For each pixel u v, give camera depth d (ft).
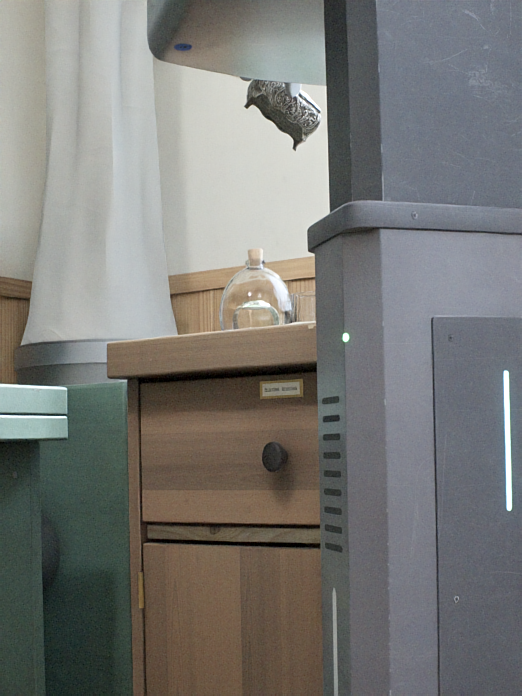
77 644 5.962
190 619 5.126
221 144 7.509
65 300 6.440
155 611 5.238
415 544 2.447
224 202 7.476
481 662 2.474
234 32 3.145
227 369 4.924
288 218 7.199
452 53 2.610
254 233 7.336
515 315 2.564
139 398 5.356
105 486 5.892
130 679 5.763
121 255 6.520
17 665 5.064
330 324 2.591
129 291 6.503
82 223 6.549
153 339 5.144
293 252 7.169
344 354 2.500
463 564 2.474
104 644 5.859
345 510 2.493
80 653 5.949
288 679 4.830
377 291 2.465
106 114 6.598
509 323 2.549
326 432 2.621
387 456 2.438
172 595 5.187
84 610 5.943
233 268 7.388
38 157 7.843
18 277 7.603
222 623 5.029
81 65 6.718
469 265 2.533
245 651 4.956
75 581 5.984
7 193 7.532
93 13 6.631
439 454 2.471
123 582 5.802
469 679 2.462
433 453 2.474
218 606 5.044
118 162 6.606
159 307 6.710
